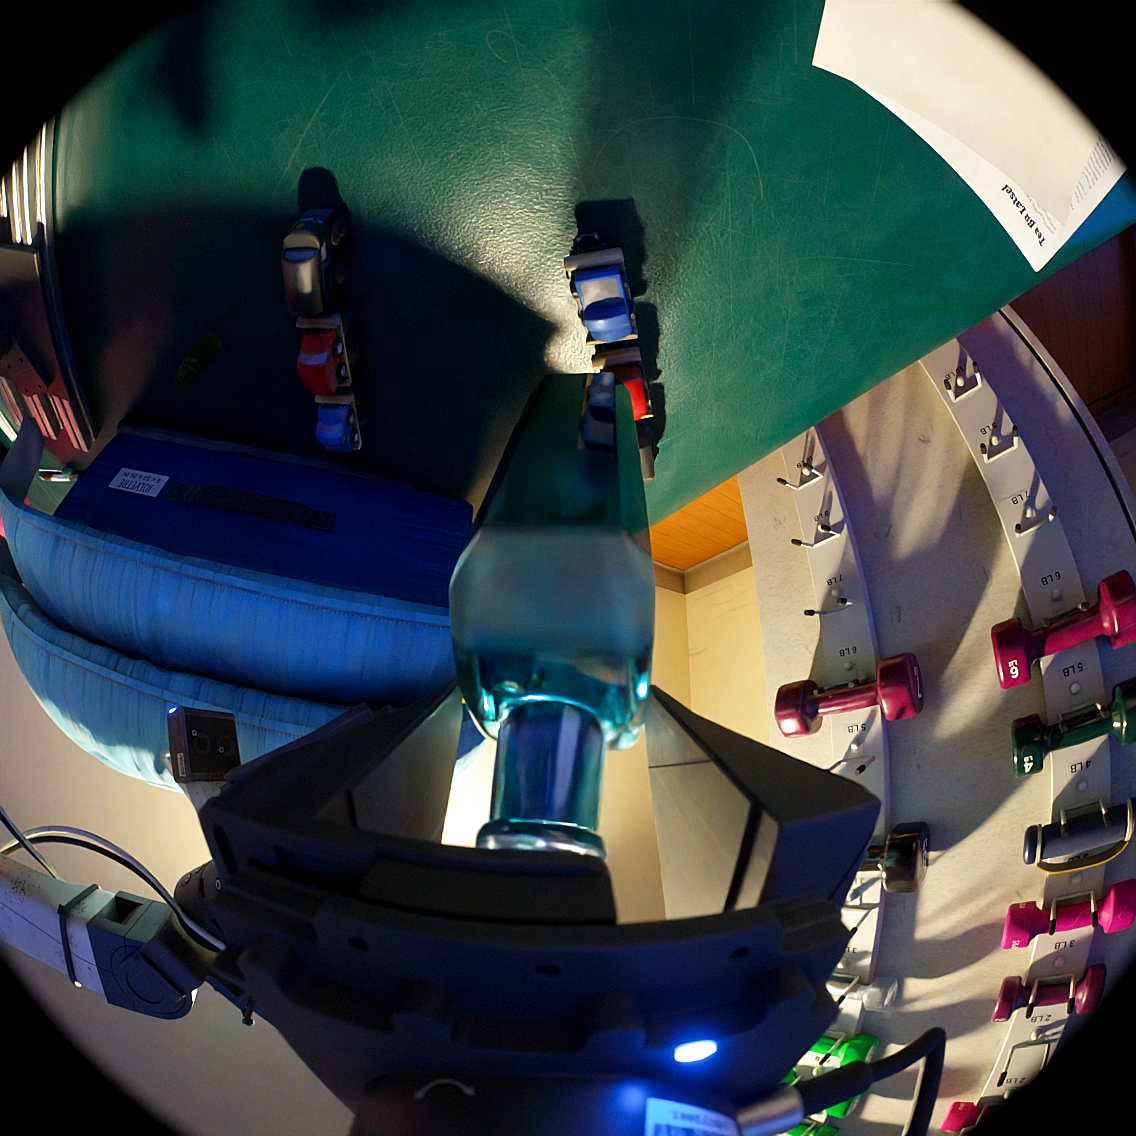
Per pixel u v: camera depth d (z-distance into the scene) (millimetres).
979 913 224
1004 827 252
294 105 97
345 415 297
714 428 350
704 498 1324
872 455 554
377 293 233
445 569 383
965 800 314
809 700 512
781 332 251
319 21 53
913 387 491
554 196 179
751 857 55
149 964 72
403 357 288
